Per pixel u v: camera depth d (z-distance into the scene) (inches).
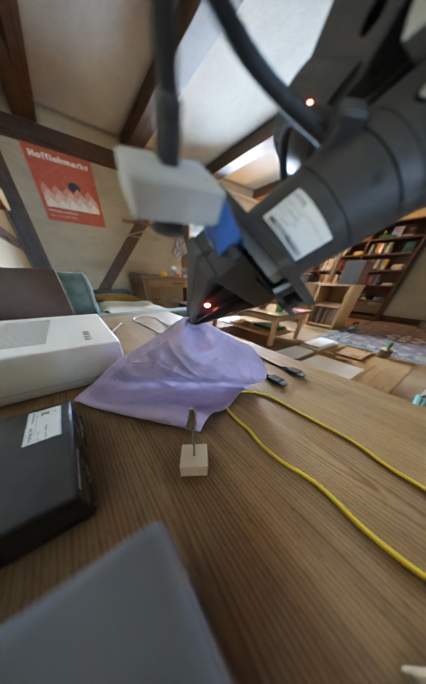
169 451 7.80
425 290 111.69
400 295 120.87
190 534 5.32
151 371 9.52
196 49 38.62
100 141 68.28
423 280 111.00
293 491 6.48
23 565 4.67
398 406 11.07
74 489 4.86
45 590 4.31
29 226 69.25
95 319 16.65
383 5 3.43
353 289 91.51
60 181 67.86
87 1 35.40
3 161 59.36
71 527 5.21
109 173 73.71
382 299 123.08
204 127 64.58
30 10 36.87
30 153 61.35
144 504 5.98
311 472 7.13
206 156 80.21
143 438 8.38
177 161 2.73
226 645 3.74
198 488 6.48
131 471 6.97
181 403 10.03
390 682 3.44
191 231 105.60
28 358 9.41
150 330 24.53
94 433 8.56
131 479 6.70
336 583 4.54
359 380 51.35
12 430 6.57
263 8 35.61
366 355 68.51
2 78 45.68
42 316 19.79
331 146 3.19
